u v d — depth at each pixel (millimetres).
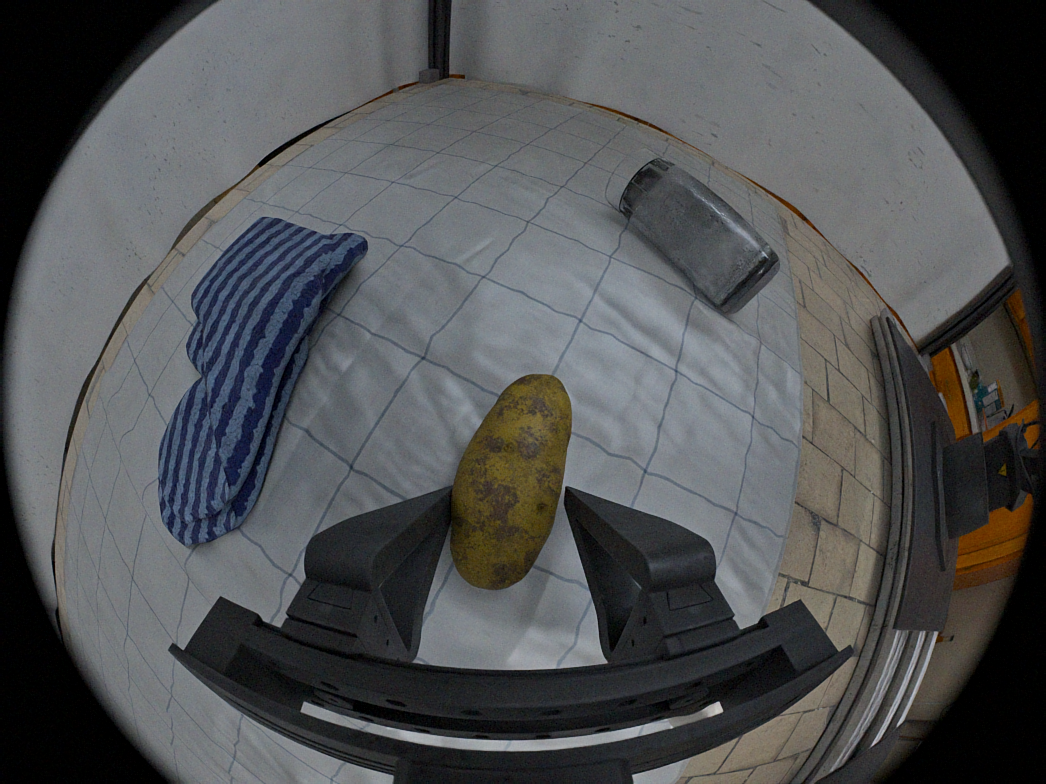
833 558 152
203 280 123
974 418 363
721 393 189
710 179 321
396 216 215
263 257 137
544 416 132
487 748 94
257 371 113
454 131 284
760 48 164
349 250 159
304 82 220
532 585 135
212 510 102
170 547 97
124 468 105
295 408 151
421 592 91
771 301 237
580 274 210
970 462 95
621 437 166
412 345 173
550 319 192
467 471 125
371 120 295
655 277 215
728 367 198
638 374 185
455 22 299
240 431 109
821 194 314
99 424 106
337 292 182
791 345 220
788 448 181
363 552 63
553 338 187
